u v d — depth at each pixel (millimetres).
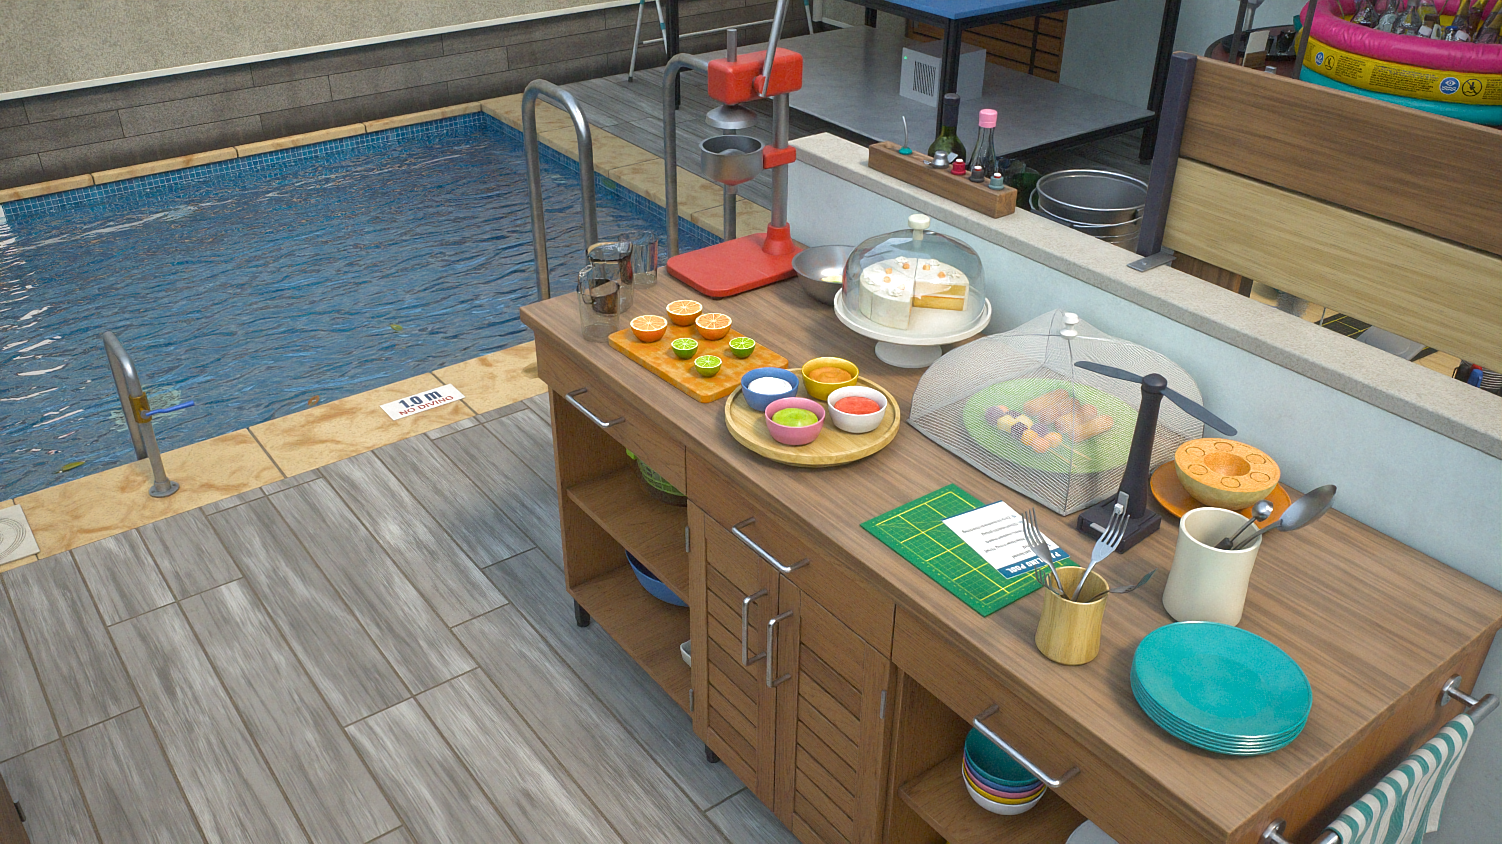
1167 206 1978
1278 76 1776
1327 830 1374
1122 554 1653
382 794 2299
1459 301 1659
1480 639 1531
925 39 6574
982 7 4361
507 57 6100
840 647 1788
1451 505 1614
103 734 2426
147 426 3048
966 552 1649
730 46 2196
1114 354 1992
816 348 2160
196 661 2607
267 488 3166
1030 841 1752
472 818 2251
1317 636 1512
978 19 4387
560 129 5715
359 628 2701
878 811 1851
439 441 3366
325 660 2612
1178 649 1441
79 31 4916
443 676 2572
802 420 1825
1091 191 2326
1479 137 1575
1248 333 1777
